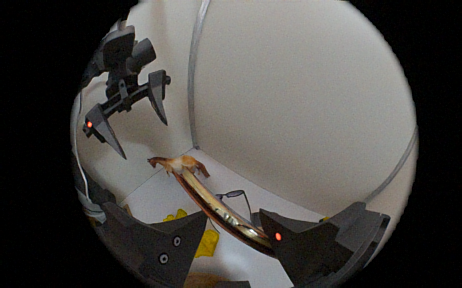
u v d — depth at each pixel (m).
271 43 0.155
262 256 0.179
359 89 0.098
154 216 0.201
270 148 0.301
